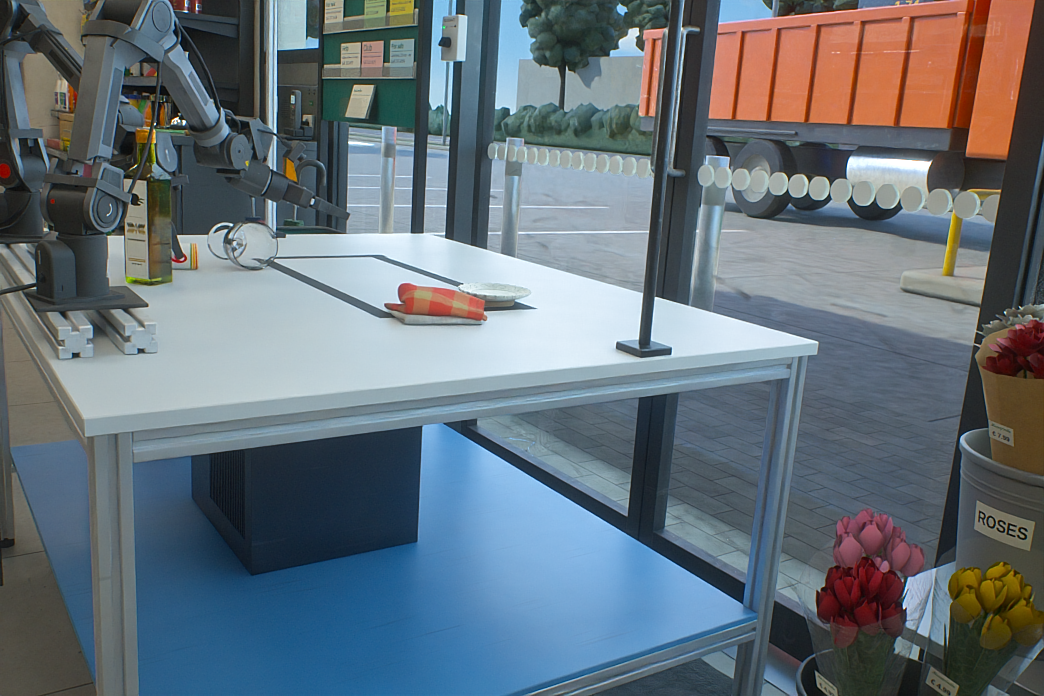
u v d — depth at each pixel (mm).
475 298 1567
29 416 3116
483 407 1245
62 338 1160
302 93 3619
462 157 2727
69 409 1034
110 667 1047
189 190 3204
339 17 3110
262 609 1567
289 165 1669
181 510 1924
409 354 1308
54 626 1901
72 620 1498
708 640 1606
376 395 1141
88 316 1403
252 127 1611
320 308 1572
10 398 3284
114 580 1036
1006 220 1426
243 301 1586
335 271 1944
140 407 1007
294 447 1664
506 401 1272
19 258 1640
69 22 6003
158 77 1328
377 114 2951
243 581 1655
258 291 1680
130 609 1044
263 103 3966
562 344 1430
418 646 1489
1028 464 1166
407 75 2761
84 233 1274
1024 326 1167
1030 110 1385
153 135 1630
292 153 1661
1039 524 1170
